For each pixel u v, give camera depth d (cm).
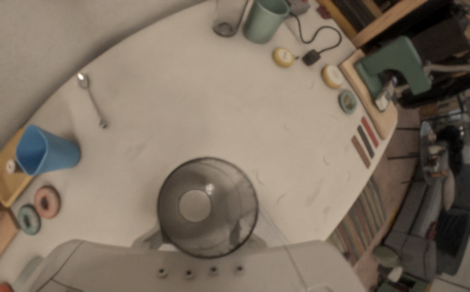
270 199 32.2
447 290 72.2
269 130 33.4
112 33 25.7
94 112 25.8
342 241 124.5
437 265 89.9
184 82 30.3
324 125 37.0
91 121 25.5
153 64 29.1
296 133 34.9
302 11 38.3
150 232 11.5
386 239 131.3
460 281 65.5
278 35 36.6
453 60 43.1
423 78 25.5
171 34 30.4
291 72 36.2
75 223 23.0
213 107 31.2
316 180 35.2
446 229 99.1
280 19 27.1
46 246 20.4
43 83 20.8
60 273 5.3
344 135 38.5
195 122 30.2
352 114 40.0
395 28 78.5
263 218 29.4
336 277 7.7
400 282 125.9
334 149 37.2
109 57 27.0
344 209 36.7
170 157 28.6
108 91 26.7
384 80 77.9
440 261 88.7
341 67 39.5
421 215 115.4
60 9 13.6
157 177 27.8
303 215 33.7
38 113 22.3
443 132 144.7
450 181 115.1
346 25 48.0
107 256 7.6
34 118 21.9
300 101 35.9
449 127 138.2
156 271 7.6
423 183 137.0
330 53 40.6
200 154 29.9
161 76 29.3
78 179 24.1
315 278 7.9
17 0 7.2
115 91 27.0
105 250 7.9
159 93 29.0
